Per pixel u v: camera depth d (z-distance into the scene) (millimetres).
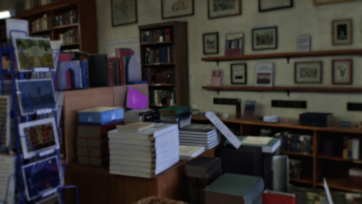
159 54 5088
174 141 1620
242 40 4438
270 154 2175
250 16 4358
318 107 3909
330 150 3542
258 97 4376
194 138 1923
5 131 1301
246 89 4476
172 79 4956
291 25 4032
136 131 1480
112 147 1504
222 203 1362
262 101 4346
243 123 4115
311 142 3651
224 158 1944
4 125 1304
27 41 1345
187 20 5003
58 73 1718
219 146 2032
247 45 4417
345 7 3635
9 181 1323
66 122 1709
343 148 3442
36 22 7052
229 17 4553
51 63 1440
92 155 1658
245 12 4398
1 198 1337
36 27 7081
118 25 5942
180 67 4944
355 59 3617
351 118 3691
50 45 1451
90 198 1616
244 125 4190
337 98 3769
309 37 3902
